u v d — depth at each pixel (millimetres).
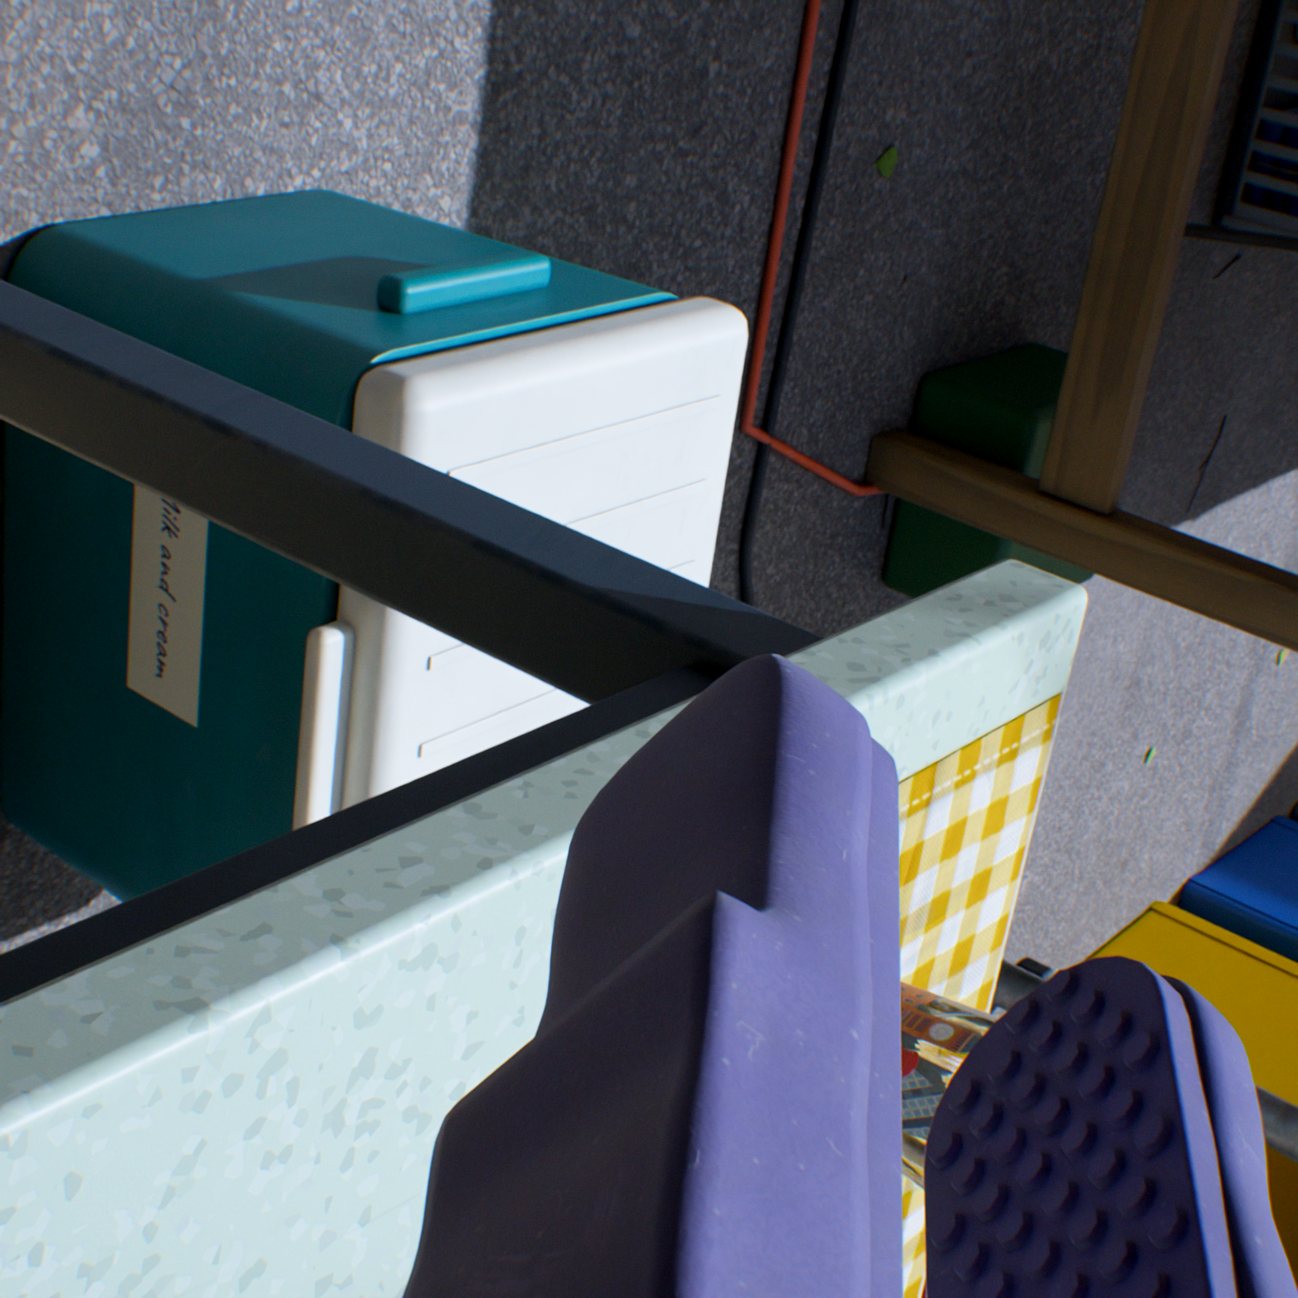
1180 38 1779
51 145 1208
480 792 447
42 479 1236
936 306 2057
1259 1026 2973
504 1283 111
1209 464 2755
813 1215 108
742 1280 101
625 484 1197
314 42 1331
